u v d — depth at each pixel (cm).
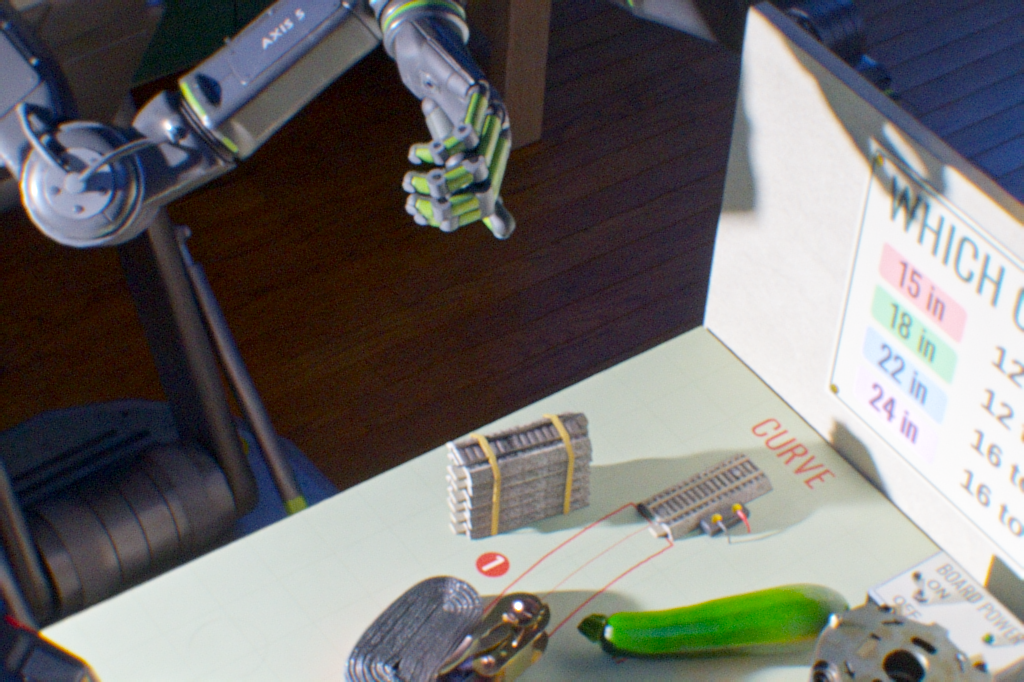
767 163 193.6
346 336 329.8
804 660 184.2
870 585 189.9
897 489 195.5
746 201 198.1
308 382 323.1
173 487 259.4
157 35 291.4
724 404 203.4
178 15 291.4
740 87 192.7
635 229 348.8
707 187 356.4
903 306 185.4
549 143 361.6
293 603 185.4
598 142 362.4
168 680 179.4
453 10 175.8
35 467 275.2
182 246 260.0
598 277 341.0
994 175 362.3
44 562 252.3
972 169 174.9
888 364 189.9
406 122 363.3
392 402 321.3
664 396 203.6
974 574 191.0
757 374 206.5
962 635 180.4
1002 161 364.8
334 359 326.5
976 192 173.3
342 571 188.0
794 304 197.9
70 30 212.8
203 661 180.9
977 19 390.7
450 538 191.1
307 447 314.6
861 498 196.5
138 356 324.8
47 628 258.8
